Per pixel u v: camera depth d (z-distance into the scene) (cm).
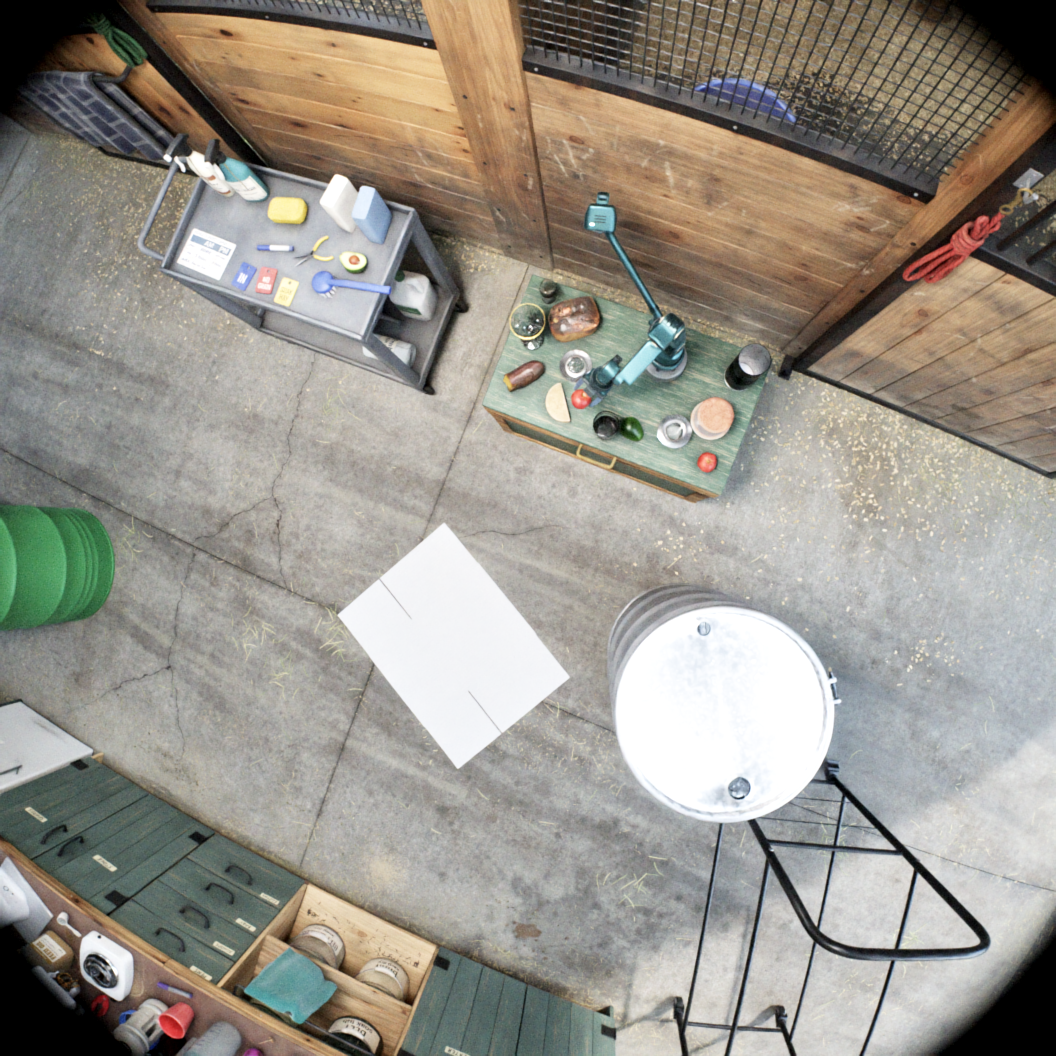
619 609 253.7
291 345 273.9
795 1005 239.0
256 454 274.1
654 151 156.4
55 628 284.3
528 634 257.0
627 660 174.2
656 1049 245.0
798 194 149.4
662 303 254.0
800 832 242.2
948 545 239.3
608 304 203.1
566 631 255.9
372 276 186.6
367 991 212.0
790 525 247.0
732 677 166.9
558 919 252.1
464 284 265.7
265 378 274.8
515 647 257.4
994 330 154.2
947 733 236.6
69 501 285.4
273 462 273.0
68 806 230.0
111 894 197.5
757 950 242.1
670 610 186.1
